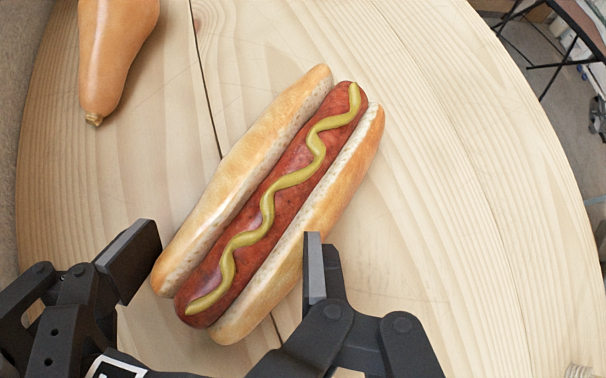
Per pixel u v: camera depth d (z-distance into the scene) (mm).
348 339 54
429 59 211
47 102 158
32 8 170
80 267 63
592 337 105
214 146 159
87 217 131
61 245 120
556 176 179
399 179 162
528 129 196
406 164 167
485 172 171
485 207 159
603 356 92
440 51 218
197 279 91
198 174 151
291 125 119
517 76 227
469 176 168
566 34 1909
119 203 137
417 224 151
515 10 1655
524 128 196
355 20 219
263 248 100
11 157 134
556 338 112
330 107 124
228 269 88
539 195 168
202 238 95
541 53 1699
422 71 204
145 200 141
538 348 110
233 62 186
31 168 135
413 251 143
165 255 92
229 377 105
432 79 201
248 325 88
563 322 118
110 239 128
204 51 188
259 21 206
